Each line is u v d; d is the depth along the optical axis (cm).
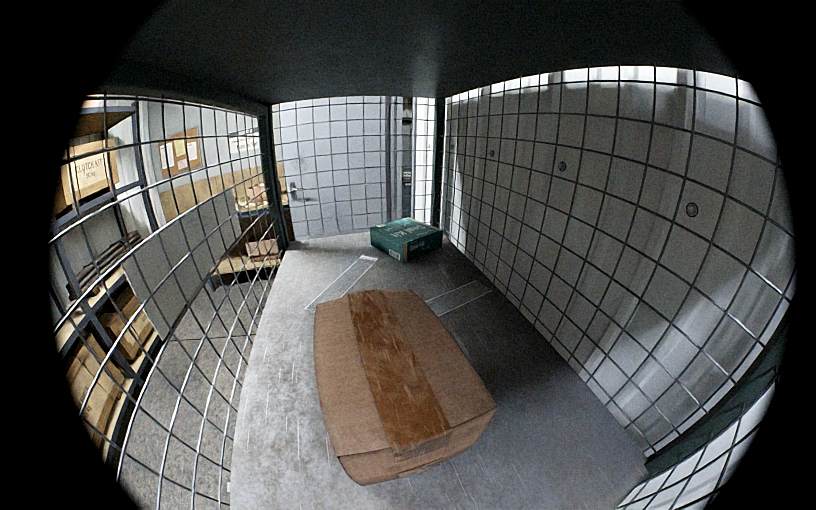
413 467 17.8
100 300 60.3
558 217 37.7
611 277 24.7
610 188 26.5
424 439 14.1
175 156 165.6
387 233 63.4
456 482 18.8
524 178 44.3
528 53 21.9
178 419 81.8
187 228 22.7
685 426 13.7
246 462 17.1
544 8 11.0
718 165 10.6
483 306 46.2
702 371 13.4
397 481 18.8
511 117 43.3
